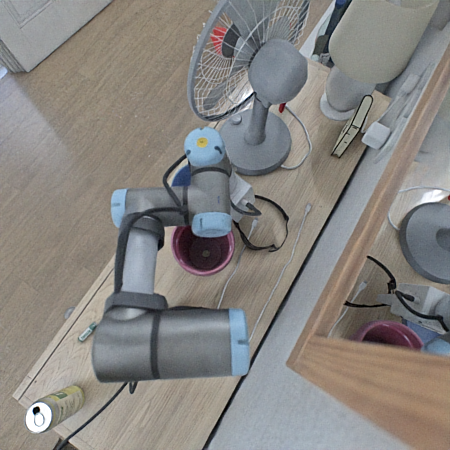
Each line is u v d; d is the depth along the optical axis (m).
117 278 0.369
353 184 0.822
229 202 0.491
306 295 0.612
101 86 1.972
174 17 2.141
